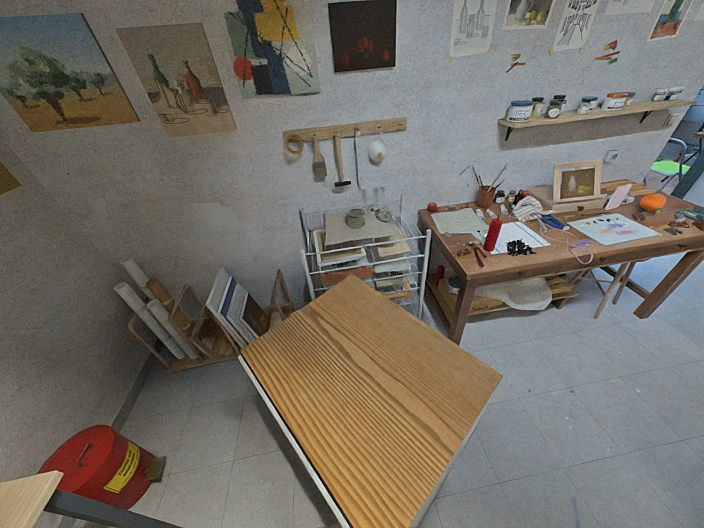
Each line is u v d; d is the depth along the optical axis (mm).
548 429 1411
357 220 1421
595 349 1746
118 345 1644
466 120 1503
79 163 1323
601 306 1871
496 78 1398
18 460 1097
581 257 1315
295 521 1203
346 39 1186
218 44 1141
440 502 1217
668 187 3404
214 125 1302
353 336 1047
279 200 1607
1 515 645
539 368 1672
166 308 1686
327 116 1375
